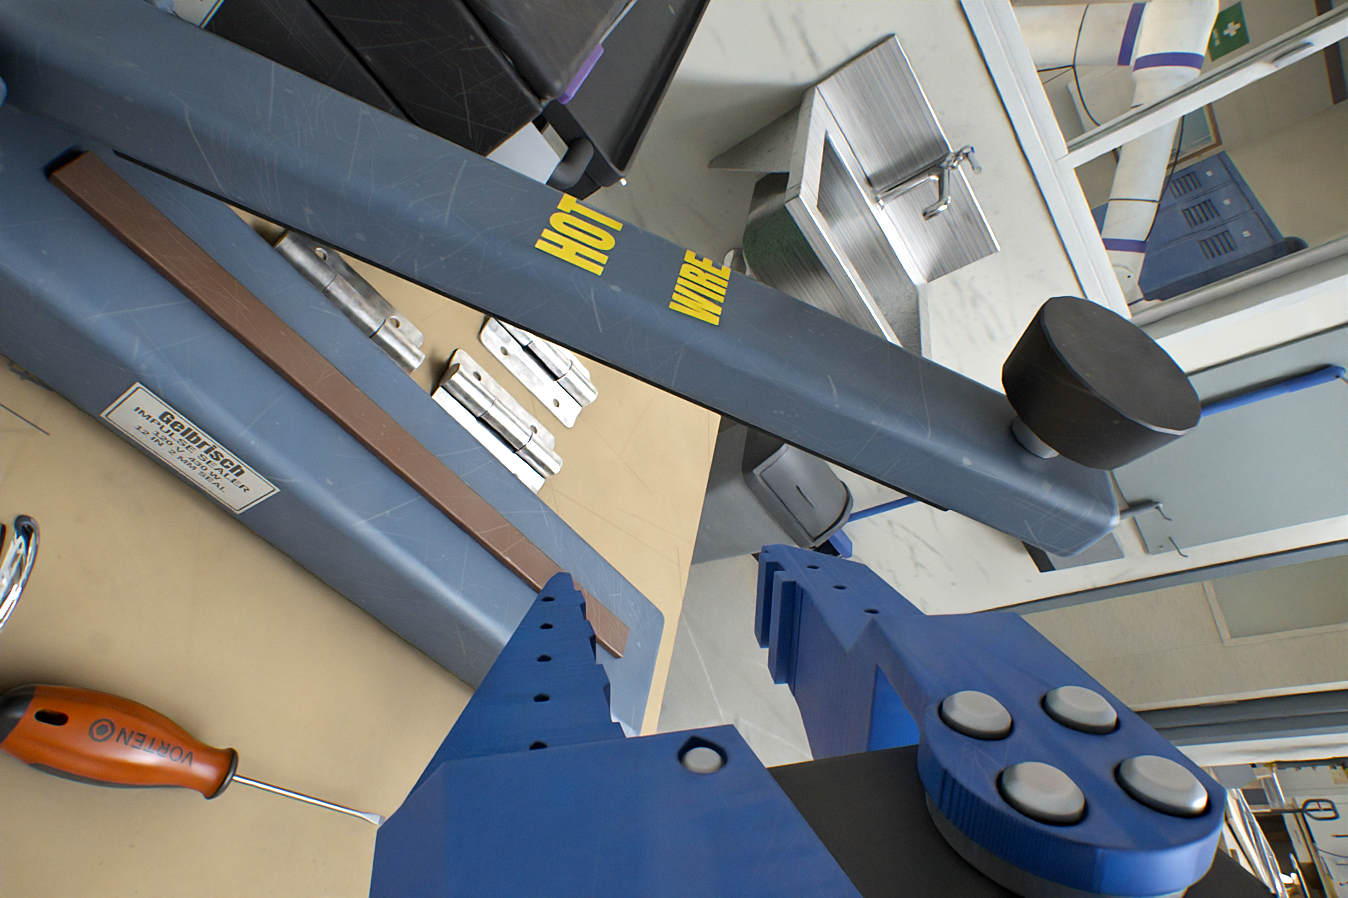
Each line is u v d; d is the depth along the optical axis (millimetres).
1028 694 72
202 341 280
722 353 234
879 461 250
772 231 1302
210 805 292
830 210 1542
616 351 240
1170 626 2999
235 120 215
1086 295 1660
